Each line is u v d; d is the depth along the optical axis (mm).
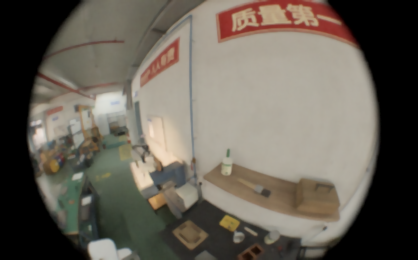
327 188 162
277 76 374
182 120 993
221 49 538
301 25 143
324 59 147
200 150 899
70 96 1833
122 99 6715
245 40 415
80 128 2081
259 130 513
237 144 631
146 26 1079
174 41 830
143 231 874
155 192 1242
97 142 3902
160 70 1133
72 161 1681
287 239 287
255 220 598
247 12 306
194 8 533
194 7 527
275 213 463
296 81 311
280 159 444
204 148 857
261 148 521
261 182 456
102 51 1154
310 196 194
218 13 427
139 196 1639
